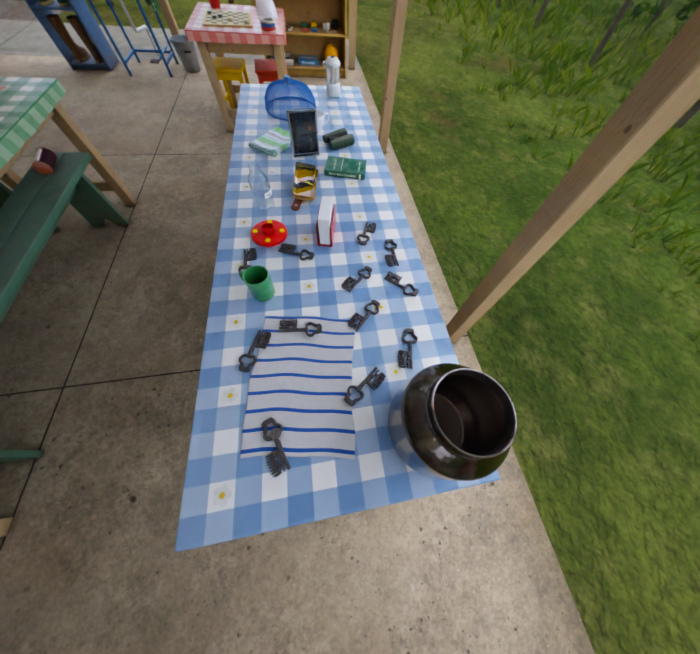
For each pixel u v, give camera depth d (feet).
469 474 1.496
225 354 2.474
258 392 2.321
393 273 3.095
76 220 6.365
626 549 4.056
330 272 3.066
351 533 3.810
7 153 3.891
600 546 4.048
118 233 6.267
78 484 3.841
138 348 4.918
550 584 3.704
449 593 3.574
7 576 3.325
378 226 3.524
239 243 3.177
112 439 4.157
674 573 3.955
